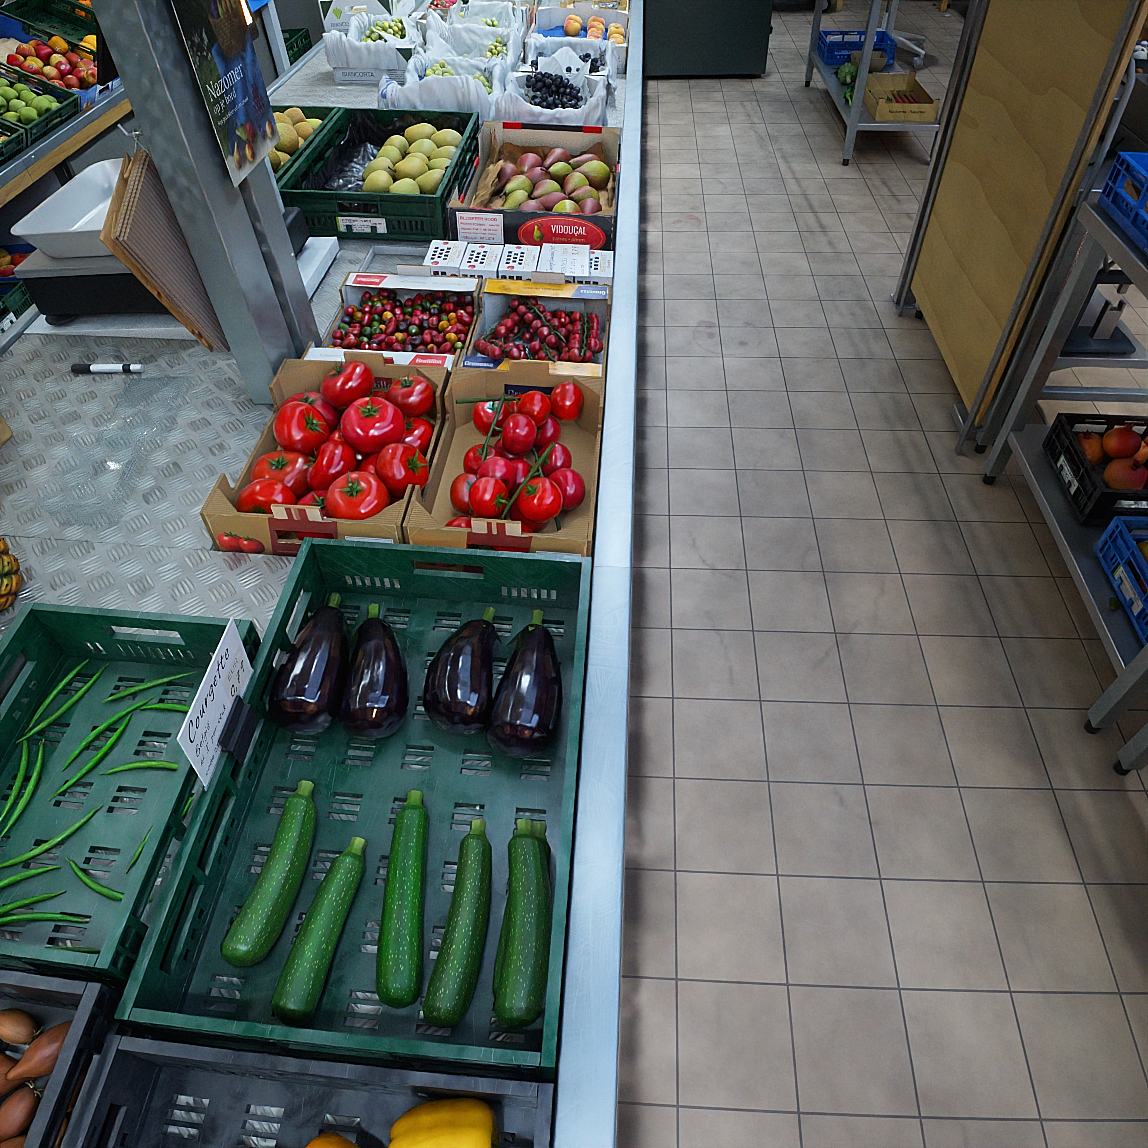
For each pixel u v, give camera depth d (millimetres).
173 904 720
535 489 1106
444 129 2060
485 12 2987
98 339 1508
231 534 1115
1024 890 1417
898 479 2193
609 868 814
